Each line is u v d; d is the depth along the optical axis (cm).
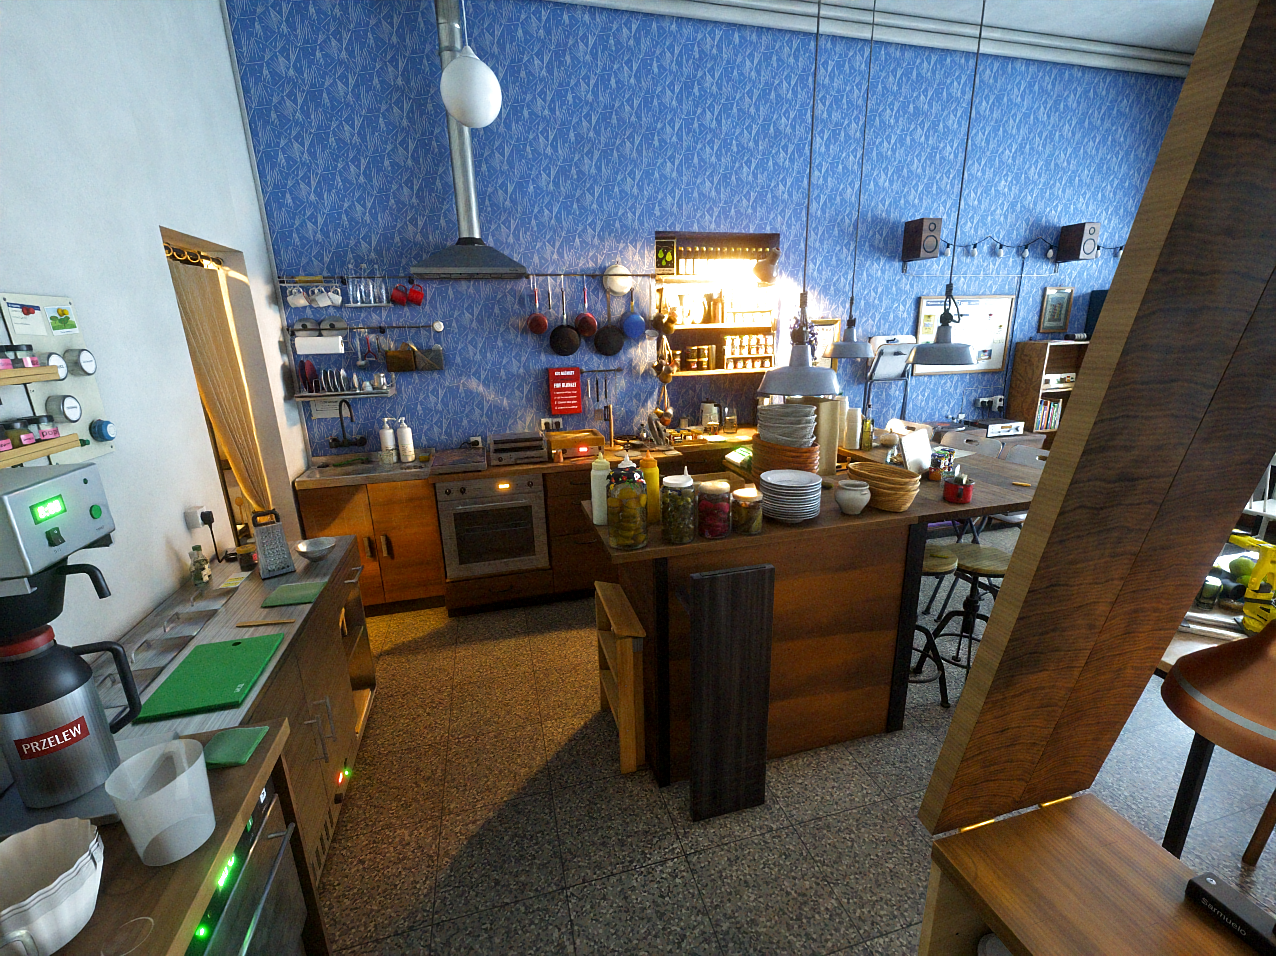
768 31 350.0
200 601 183.7
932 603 333.3
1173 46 412.4
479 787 215.9
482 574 337.2
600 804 206.9
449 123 304.3
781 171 374.6
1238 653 51.9
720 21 340.3
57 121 158.9
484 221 335.2
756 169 369.9
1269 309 53.3
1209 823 193.4
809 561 205.5
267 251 309.5
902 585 220.5
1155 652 75.3
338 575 211.8
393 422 350.7
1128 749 227.0
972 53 388.7
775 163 372.2
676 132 350.9
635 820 199.9
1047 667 69.6
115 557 165.2
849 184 389.5
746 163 367.2
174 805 100.0
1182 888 72.9
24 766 93.0
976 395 465.5
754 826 196.4
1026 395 457.8
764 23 343.9
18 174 143.3
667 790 212.4
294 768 154.4
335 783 186.1
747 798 202.3
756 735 195.7
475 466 317.5
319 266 318.9
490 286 345.3
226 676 142.1
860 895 172.0
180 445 205.1
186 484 206.5
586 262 356.6
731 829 195.5
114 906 82.5
